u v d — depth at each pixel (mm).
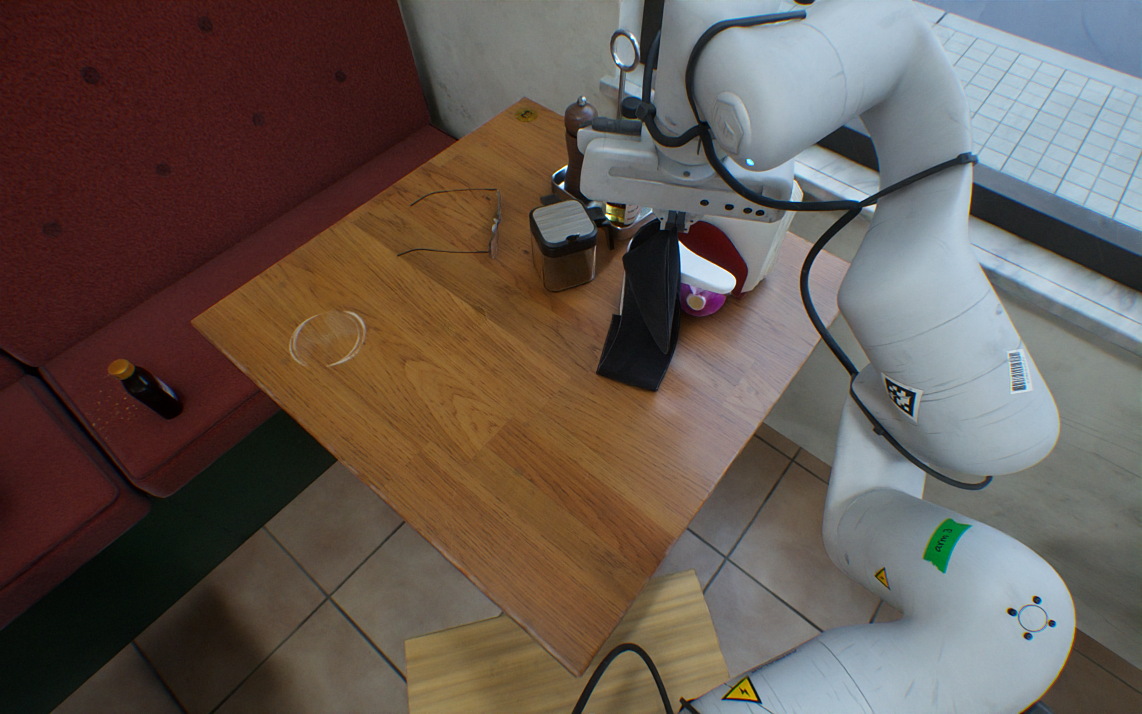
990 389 344
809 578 1326
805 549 1361
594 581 598
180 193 1103
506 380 727
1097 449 948
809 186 943
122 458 976
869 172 949
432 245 850
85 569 1024
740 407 712
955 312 337
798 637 1258
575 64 1123
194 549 1222
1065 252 847
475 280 815
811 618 1279
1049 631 326
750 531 1382
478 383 724
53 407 1031
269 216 1268
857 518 439
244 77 1086
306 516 1383
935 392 357
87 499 935
